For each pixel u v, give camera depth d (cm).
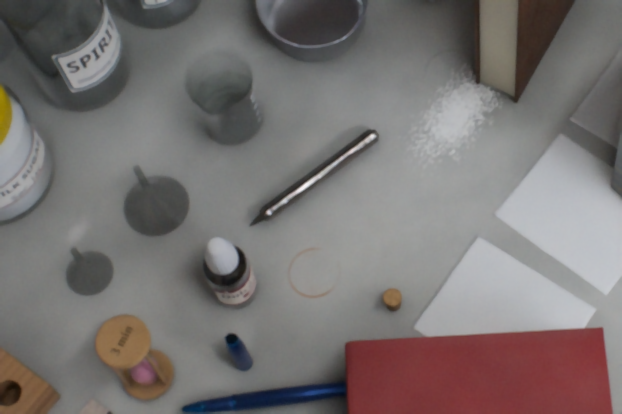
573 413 103.3
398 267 114.0
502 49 113.5
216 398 108.5
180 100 119.6
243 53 121.5
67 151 117.6
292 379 110.2
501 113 119.6
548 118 119.4
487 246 114.8
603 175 117.4
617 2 124.0
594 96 120.3
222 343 111.3
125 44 121.7
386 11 123.3
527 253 114.6
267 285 113.2
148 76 120.5
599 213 116.1
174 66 120.9
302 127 118.8
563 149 118.3
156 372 106.4
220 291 108.4
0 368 106.8
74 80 114.2
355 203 116.1
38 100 119.4
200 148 117.9
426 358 104.0
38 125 118.5
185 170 117.1
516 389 103.7
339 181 116.9
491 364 104.3
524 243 114.9
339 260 114.1
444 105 119.7
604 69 121.4
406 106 119.7
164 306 112.4
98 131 118.4
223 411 108.5
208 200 116.0
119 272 113.5
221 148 117.9
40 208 115.6
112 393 109.6
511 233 115.3
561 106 119.9
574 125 119.2
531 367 104.5
